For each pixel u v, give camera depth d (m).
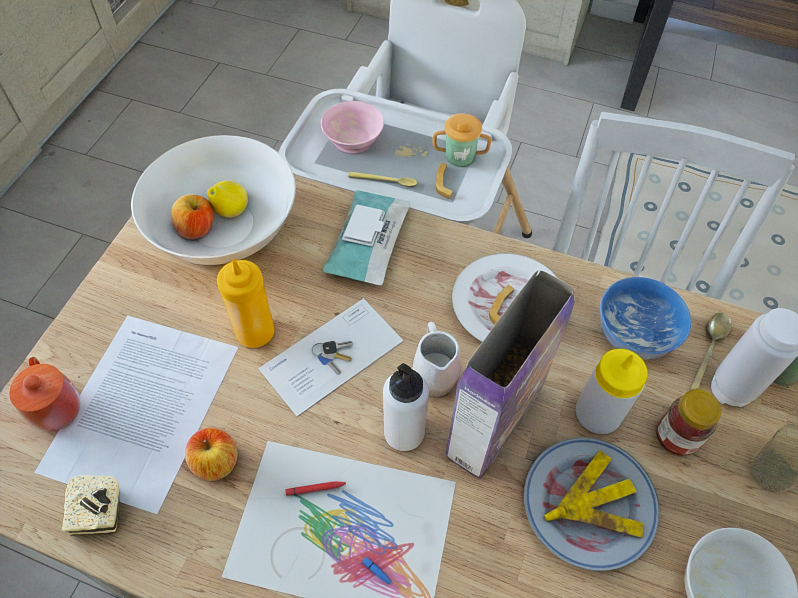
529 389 1.004
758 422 1.144
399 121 1.547
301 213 1.371
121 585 0.992
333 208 1.379
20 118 2.262
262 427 1.128
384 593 0.992
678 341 1.167
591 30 2.908
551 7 2.590
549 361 1.048
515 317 1.008
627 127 1.352
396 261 1.311
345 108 1.509
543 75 2.745
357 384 1.172
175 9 2.948
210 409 1.143
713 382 1.165
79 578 1.703
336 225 1.356
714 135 1.326
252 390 1.163
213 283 1.279
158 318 1.236
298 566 1.011
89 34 2.481
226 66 2.750
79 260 2.228
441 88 1.769
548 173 2.460
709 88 2.723
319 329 1.227
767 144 2.560
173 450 1.104
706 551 1.003
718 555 1.007
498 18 1.585
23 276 2.191
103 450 1.101
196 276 1.287
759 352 1.023
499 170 1.449
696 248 2.282
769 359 1.018
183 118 2.586
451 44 1.672
